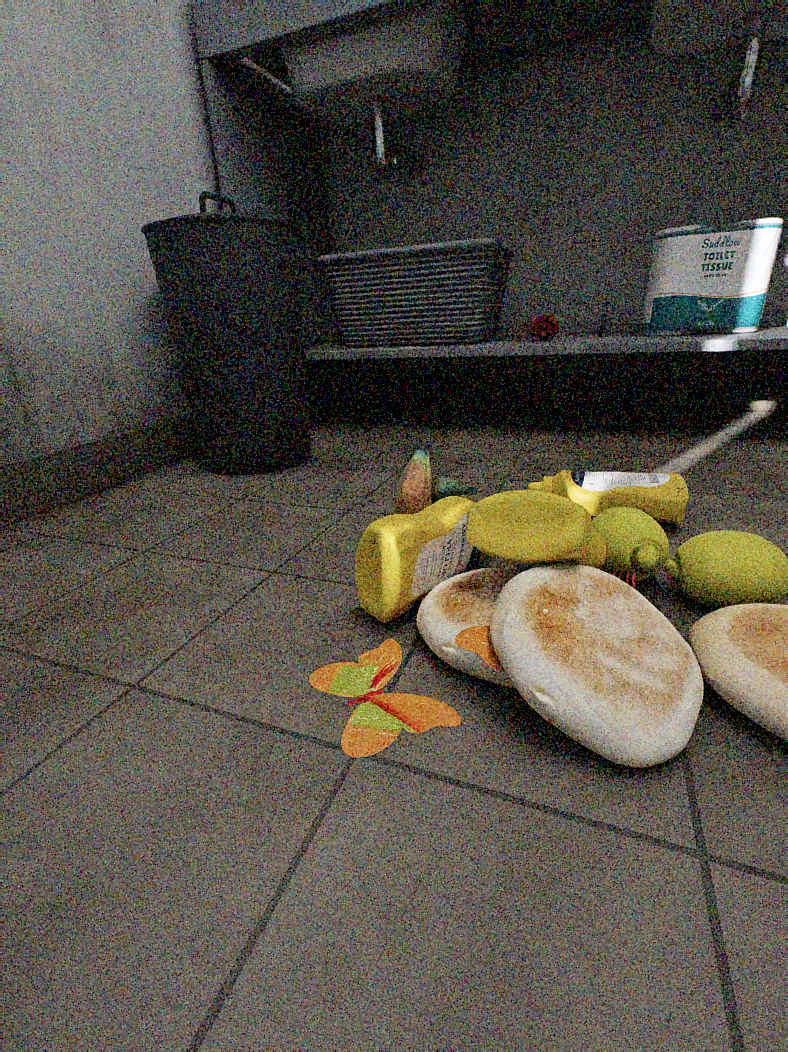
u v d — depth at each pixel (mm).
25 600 533
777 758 304
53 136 760
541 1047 190
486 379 1451
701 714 339
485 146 1239
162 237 777
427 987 209
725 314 975
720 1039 190
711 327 991
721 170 1096
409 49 912
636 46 1070
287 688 384
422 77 966
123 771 320
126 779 314
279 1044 195
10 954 228
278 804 292
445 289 1058
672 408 1303
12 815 294
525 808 282
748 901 233
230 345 833
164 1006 208
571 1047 190
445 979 211
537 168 1217
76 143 793
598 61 1101
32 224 745
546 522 371
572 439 1063
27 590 554
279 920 235
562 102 1151
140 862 264
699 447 956
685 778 295
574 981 208
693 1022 195
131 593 536
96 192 832
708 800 281
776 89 1018
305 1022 201
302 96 1023
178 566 591
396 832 273
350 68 951
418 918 233
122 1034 200
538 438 1087
